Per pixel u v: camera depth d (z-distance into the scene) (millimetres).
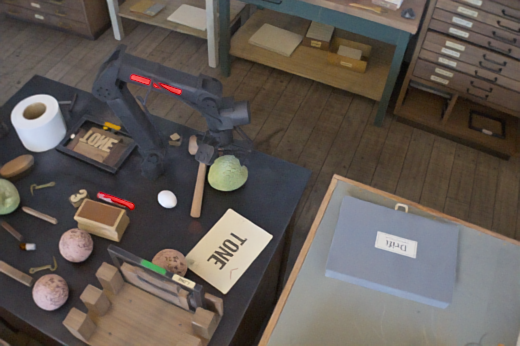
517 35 2019
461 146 2691
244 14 3244
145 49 3168
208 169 1377
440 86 2427
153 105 2821
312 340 1070
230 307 1116
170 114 2776
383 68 2799
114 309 1086
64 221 1250
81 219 1186
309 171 1384
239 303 1123
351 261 1160
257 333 1863
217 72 3026
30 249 1184
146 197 1309
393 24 2174
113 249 1003
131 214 1272
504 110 2347
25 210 1256
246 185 1345
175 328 1064
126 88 1123
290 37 2924
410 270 1147
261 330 1985
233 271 1176
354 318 1105
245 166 1388
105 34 3277
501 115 2711
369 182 2502
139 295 1112
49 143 1393
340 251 1177
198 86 1074
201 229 1250
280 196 1325
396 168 2568
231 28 3342
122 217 1202
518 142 2534
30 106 1388
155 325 1066
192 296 1008
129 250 1203
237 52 2845
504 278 1174
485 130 2600
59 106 1529
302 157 2596
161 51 3155
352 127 2753
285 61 2803
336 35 2995
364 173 2539
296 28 3027
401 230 1220
